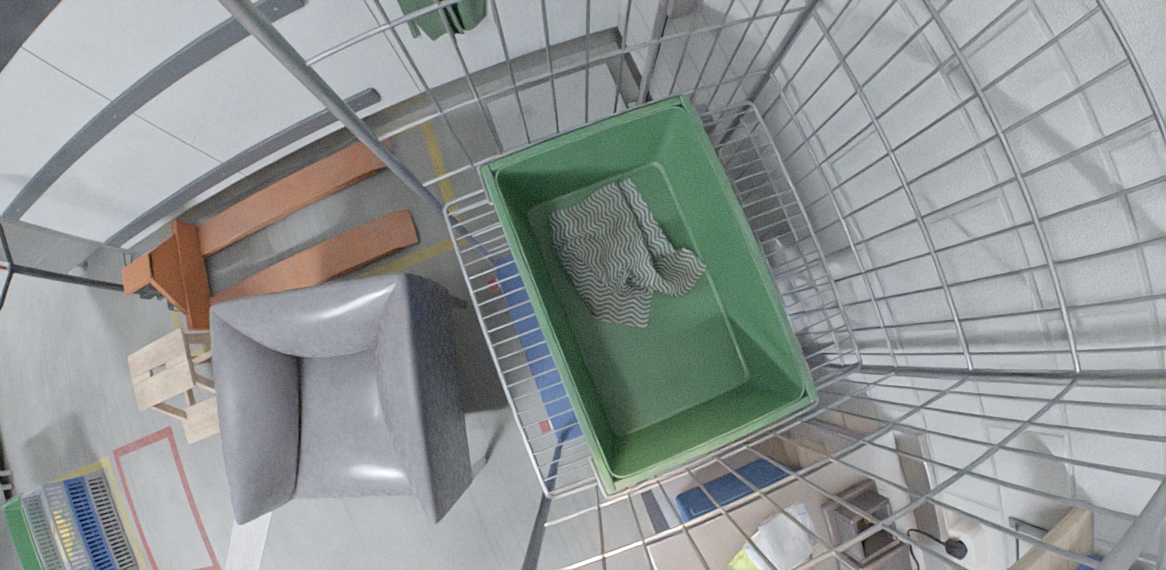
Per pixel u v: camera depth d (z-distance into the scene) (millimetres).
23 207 1066
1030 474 597
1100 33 285
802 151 1042
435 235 1956
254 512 1180
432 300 1392
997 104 489
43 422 1828
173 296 1607
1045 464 559
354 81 1639
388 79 1722
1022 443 611
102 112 1032
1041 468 569
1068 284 463
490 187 795
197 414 1621
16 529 1339
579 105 1936
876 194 840
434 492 1164
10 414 1821
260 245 1949
